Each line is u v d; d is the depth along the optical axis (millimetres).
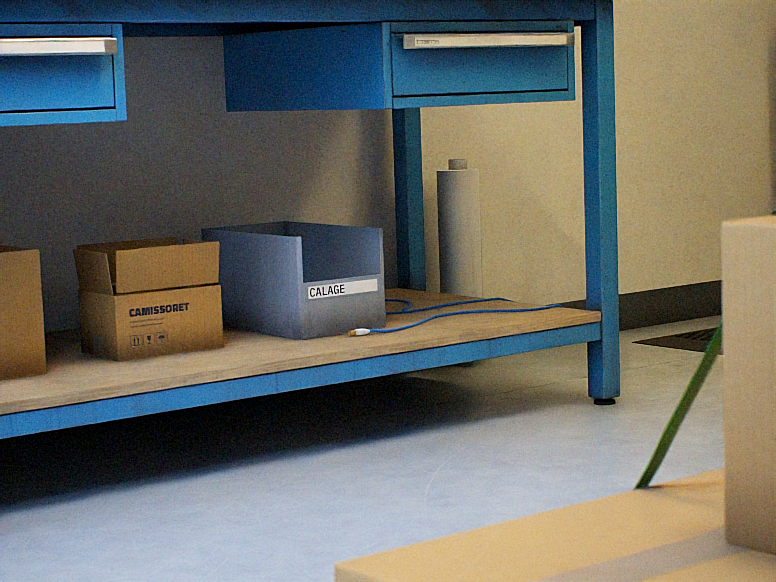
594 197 3513
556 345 3461
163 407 2903
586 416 3453
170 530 2667
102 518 2758
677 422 1293
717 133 4786
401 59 3160
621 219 4577
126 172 3643
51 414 2774
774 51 4910
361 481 2953
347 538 2584
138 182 3663
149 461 3173
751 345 1121
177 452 3244
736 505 1145
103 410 2832
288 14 2999
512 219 4335
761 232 1105
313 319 3285
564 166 4433
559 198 4430
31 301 2951
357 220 4032
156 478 3031
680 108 4686
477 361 4181
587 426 3354
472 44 3223
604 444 3184
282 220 3900
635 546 1157
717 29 4754
